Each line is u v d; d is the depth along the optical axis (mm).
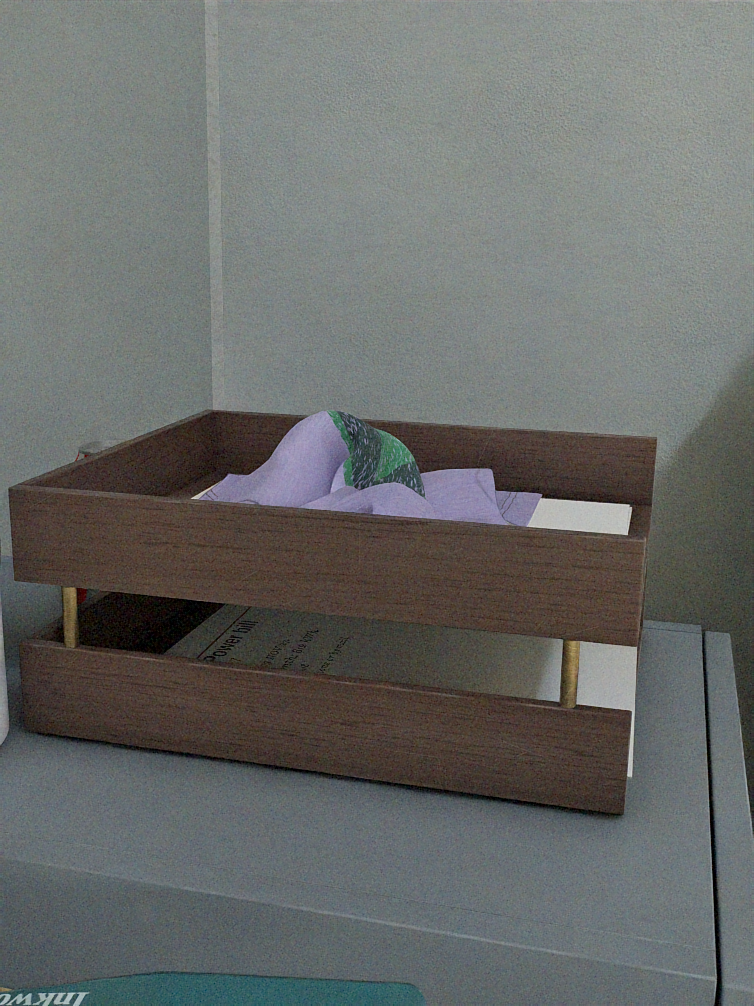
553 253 1368
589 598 513
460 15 1331
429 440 774
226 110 1429
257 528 547
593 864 500
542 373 1406
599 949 442
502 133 1350
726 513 1389
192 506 553
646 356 1369
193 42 1343
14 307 1023
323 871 492
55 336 1095
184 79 1327
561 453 753
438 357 1435
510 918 461
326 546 540
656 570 1428
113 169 1180
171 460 749
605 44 1298
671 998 432
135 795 553
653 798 558
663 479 1399
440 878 488
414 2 1341
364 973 465
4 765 581
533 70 1325
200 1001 260
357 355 1461
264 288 1472
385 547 532
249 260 1468
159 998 262
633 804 552
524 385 1415
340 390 1478
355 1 1358
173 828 524
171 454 748
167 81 1284
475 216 1382
